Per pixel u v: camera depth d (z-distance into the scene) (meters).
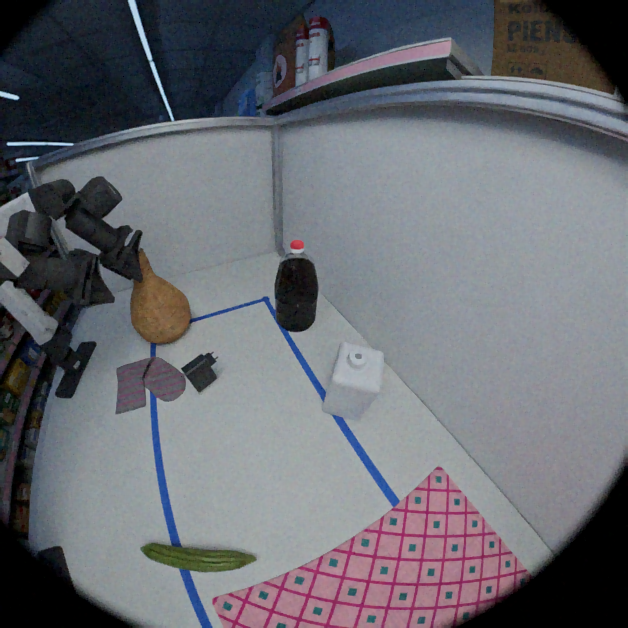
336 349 0.531
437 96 0.187
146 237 0.669
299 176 0.643
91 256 0.286
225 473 0.286
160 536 0.174
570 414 0.121
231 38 1.212
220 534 0.198
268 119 0.612
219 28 1.018
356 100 0.315
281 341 0.552
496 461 0.221
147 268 0.434
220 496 0.252
